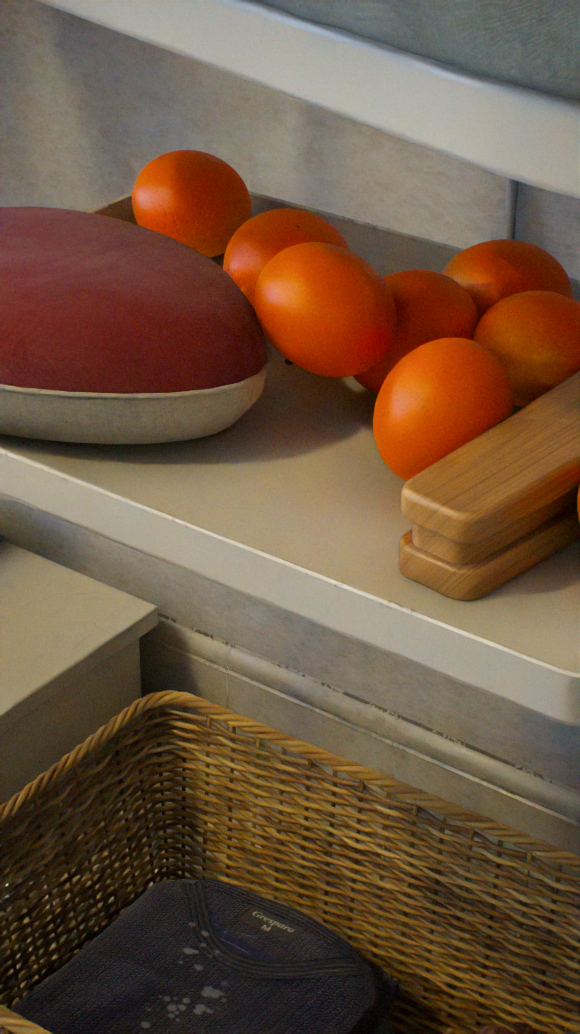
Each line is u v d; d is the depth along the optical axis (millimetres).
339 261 898
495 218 1296
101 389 886
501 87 616
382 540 855
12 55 1513
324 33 675
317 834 1409
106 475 906
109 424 897
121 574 1704
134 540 846
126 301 888
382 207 1351
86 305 887
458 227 1318
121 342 880
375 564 837
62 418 898
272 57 702
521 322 924
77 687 1608
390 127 663
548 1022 1343
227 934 1351
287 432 945
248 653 1642
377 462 919
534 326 921
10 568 1695
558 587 821
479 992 1371
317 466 915
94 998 1292
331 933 1355
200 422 902
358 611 778
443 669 762
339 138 1349
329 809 1388
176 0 738
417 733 1548
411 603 809
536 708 740
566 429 855
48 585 1671
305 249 904
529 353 920
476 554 806
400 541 825
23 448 930
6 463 879
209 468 913
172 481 901
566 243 1270
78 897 1514
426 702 1535
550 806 1487
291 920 1366
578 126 600
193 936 1346
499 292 976
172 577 1663
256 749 1411
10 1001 1377
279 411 965
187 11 735
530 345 920
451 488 808
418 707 1543
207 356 885
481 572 805
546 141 610
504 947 1342
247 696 1655
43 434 912
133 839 1460
